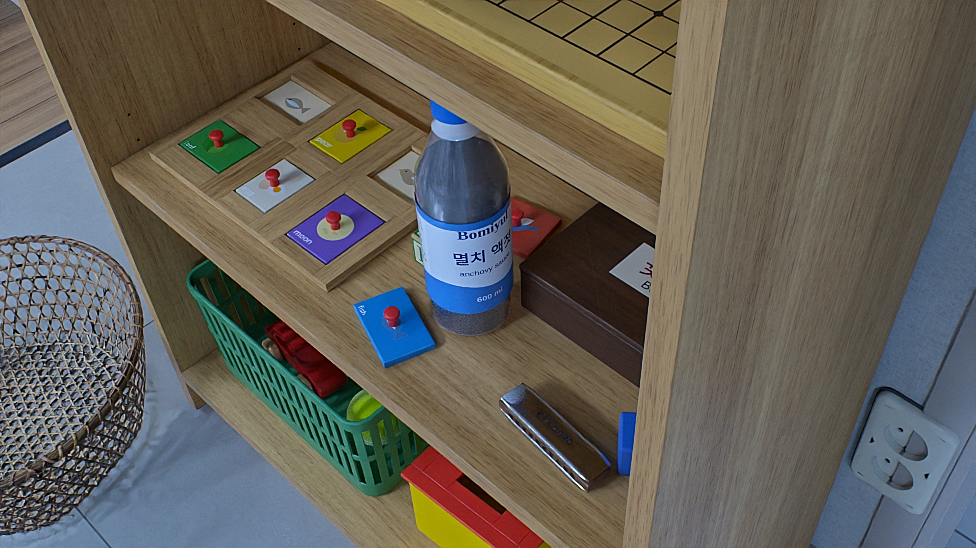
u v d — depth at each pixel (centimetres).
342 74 112.5
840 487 99.1
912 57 51.0
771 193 46.3
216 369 126.8
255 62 110.6
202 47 104.6
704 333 49.3
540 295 85.7
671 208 42.3
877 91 49.8
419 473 103.4
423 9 53.9
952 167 68.5
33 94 178.9
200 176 100.6
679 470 57.8
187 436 129.8
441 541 107.7
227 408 122.8
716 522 70.6
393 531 111.0
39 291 138.3
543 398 80.2
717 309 48.9
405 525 111.4
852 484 97.5
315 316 89.3
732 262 47.1
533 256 86.0
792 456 77.8
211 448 128.4
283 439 119.5
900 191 62.0
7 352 140.1
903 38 48.7
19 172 165.2
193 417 131.7
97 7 94.0
